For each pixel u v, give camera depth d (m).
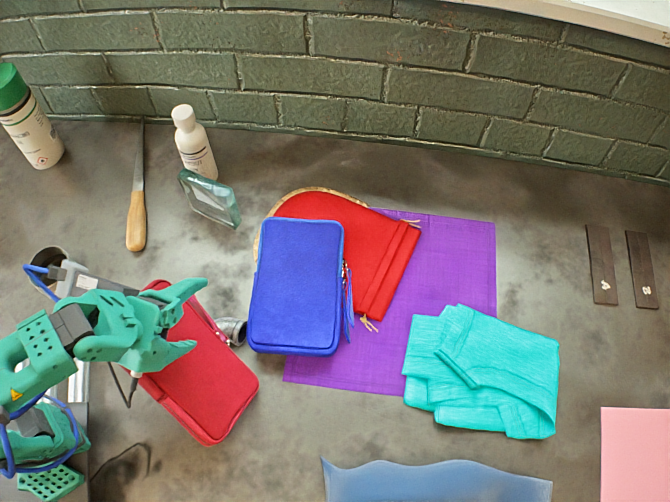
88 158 0.758
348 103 0.725
